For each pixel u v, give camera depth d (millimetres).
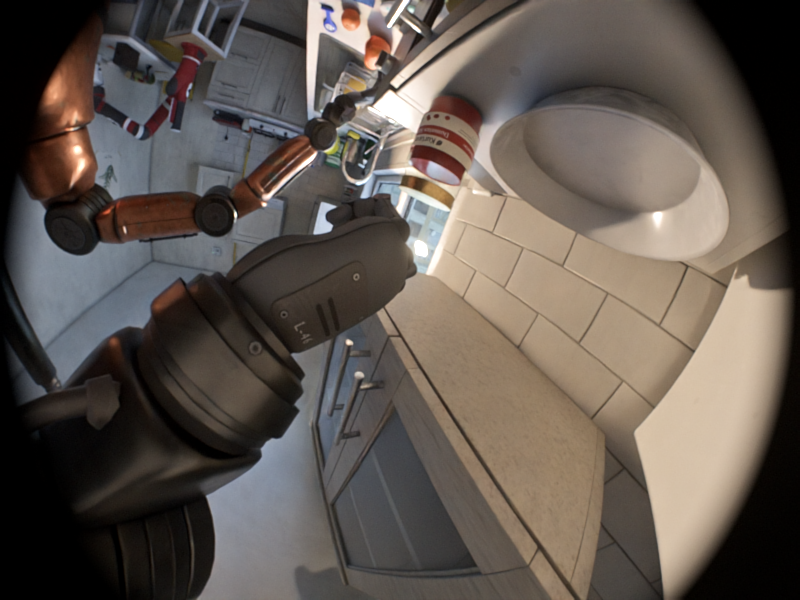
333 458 390
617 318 204
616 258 211
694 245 56
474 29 77
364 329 295
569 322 278
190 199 243
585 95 61
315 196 2241
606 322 219
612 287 215
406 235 91
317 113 947
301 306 61
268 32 854
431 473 136
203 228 277
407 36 168
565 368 270
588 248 256
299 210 2226
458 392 182
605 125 78
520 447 135
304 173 2041
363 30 290
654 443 83
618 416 171
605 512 130
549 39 54
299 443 1002
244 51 831
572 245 284
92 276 559
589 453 139
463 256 535
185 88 581
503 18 57
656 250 103
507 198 420
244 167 1624
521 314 368
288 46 979
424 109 209
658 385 130
